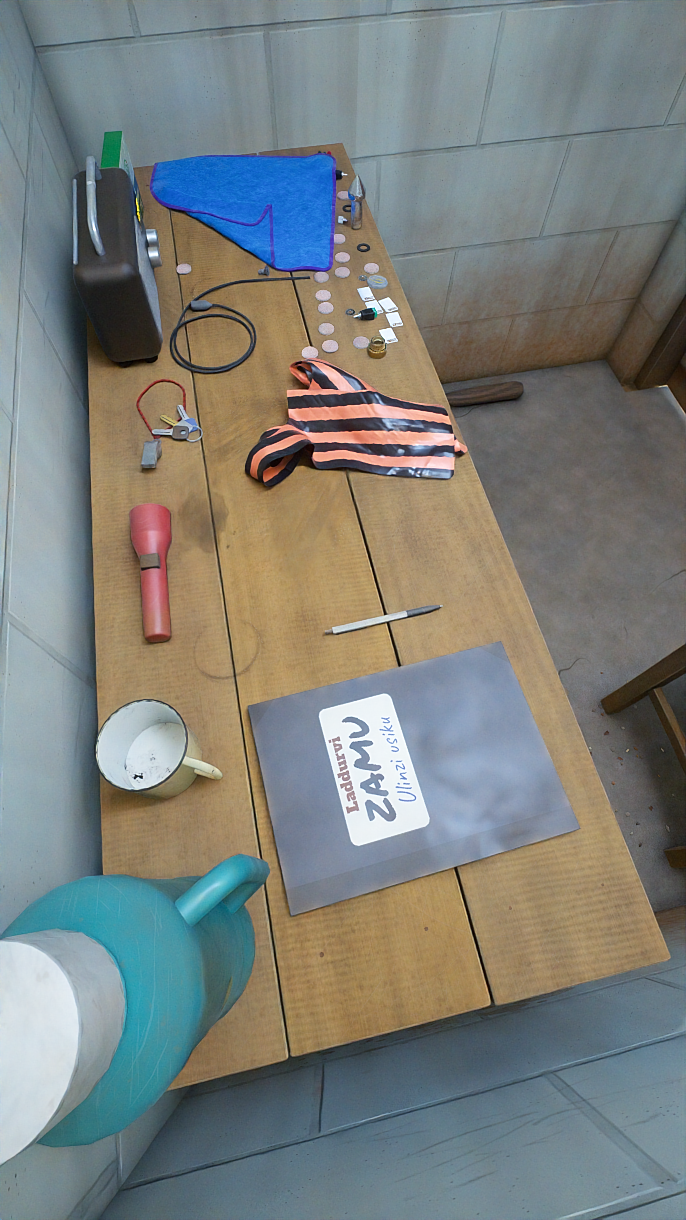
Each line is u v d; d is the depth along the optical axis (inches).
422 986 20.12
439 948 20.63
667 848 49.65
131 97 41.72
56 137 39.75
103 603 26.73
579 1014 26.85
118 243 28.96
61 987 8.66
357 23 40.66
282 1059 19.21
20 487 22.92
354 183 36.89
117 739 22.29
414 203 52.89
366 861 21.46
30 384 26.12
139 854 21.99
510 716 23.92
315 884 21.11
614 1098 18.12
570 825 22.03
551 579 61.44
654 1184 13.52
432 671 24.79
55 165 38.04
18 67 33.53
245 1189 17.83
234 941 17.03
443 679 24.63
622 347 72.57
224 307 35.54
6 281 25.50
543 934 20.81
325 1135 20.36
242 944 18.21
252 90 42.87
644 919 21.02
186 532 28.48
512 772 22.91
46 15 37.01
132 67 40.24
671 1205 12.67
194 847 22.11
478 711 24.01
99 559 27.79
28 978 8.71
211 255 38.27
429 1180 15.97
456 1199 14.80
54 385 29.49
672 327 66.21
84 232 29.37
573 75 46.28
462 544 28.23
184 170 42.65
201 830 22.38
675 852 47.95
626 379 74.10
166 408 32.15
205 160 43.26
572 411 72.15
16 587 20.92
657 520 64.85
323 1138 20.16
